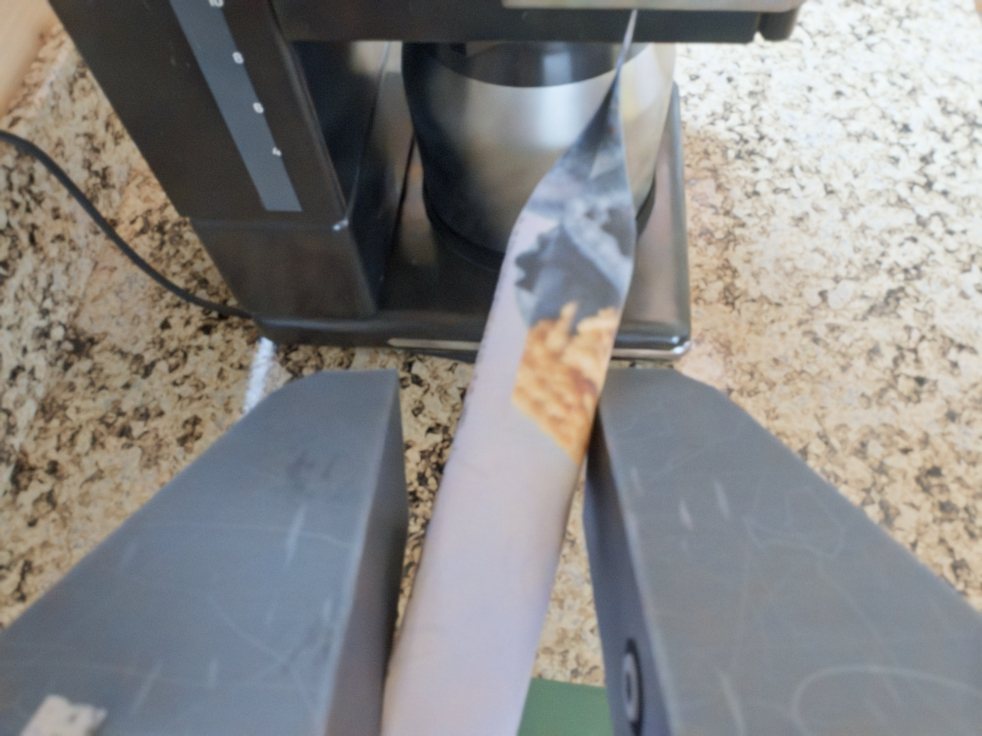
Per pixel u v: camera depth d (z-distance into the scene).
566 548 0.396
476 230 0.413
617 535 0.077
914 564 0.068
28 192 0.437
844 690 0.056
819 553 0.069
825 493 0.076
